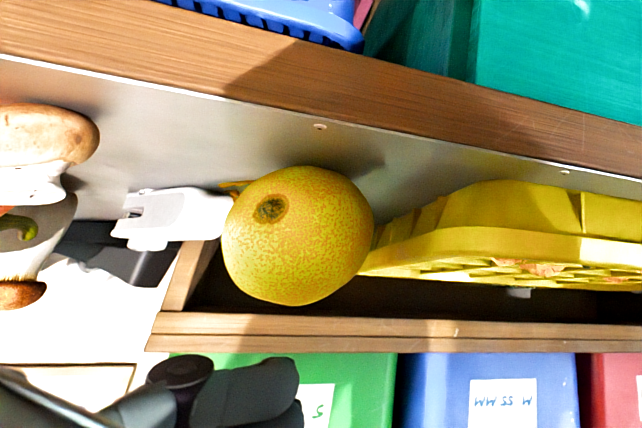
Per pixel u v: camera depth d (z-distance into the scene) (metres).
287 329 0.463
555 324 0.598
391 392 0.508
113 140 0.238
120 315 0.635
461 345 0.534
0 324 0.580
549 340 0.586
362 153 0.240
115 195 0.382
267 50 0.194
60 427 0.069
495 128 0.233
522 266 0.352
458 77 0.269
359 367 0.501
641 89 0.312
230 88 0.182
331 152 0.241
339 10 0.334
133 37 0.173
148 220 0.329
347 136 0.216
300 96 0.193
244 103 0.186
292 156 0.251
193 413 0.110
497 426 0.539
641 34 0.336
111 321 0.629
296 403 0.135
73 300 0.619
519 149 0.235
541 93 0.270
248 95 0.184
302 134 0.216
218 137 0.226
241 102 0.185
